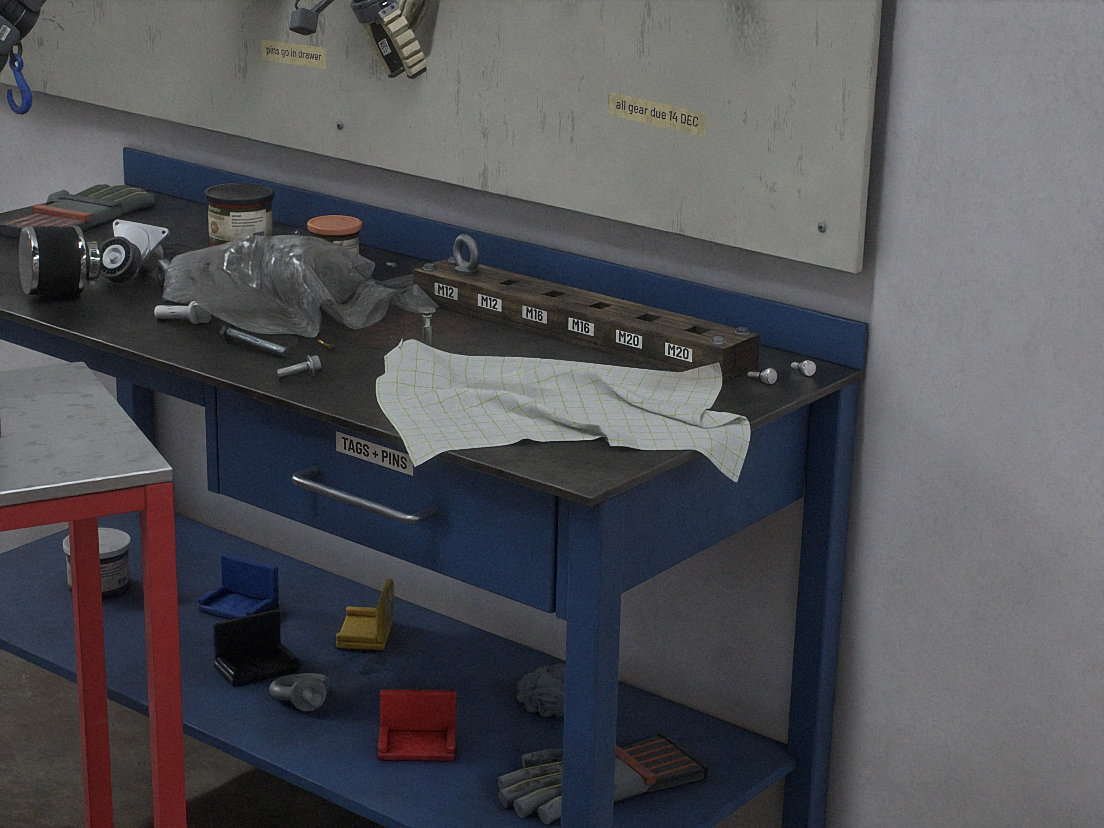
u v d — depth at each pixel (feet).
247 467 8.585
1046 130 7.951
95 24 10.920
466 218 9.869
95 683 8.892
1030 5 7.865
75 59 11.088
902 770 9.113
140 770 11.069
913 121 8.290
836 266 8.502
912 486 8.718
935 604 8.794
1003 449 8.409
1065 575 8.379
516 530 7.741
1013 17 7.919
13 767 11.068
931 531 8.716
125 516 11.541
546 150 9.278
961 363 8.429
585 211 9.229
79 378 8.331
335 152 10.081
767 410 8.213
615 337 8.769
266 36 10.172
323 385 8.366
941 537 8.693
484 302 9.170
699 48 8.646
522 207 9.641
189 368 8.520
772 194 8.605
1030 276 8.145
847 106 8.285
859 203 8.364
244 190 10.233
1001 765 8.792
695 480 8.163
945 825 9.046
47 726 11.485
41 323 9.040
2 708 11.663
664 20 8.719
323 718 9.464
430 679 9.837
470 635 10.275
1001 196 8.136
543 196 9.355
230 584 10.561
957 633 8.762
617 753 9.059
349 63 9.879
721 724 9.495
